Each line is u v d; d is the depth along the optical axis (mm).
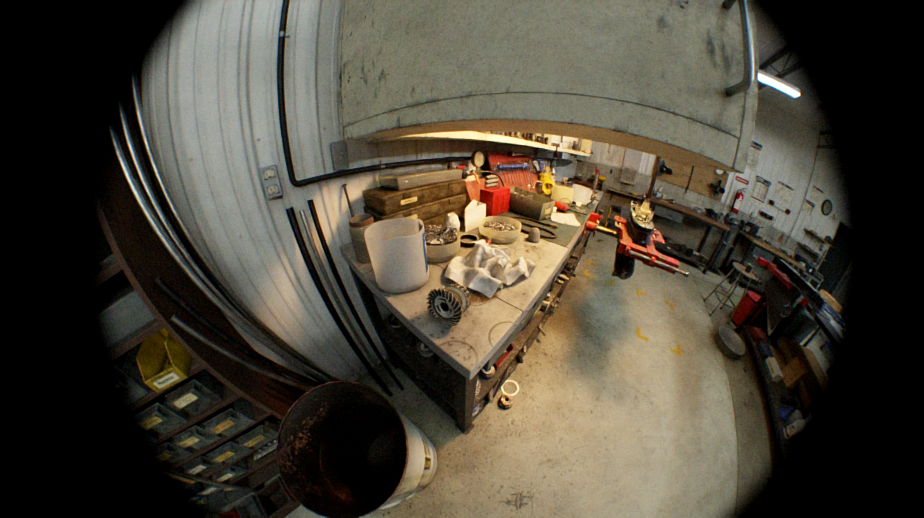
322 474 278
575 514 343
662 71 95
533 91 176
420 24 181
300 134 450
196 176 223
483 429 797
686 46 65
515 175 1377
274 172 402
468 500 465
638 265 2243
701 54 60
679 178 2274
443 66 206
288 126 407
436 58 203
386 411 586
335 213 660
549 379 1051
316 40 318
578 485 472
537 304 745
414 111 262
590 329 1387
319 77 403
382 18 194
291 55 293
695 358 927
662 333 1235
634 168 2741
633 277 2000
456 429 793
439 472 583
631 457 519
